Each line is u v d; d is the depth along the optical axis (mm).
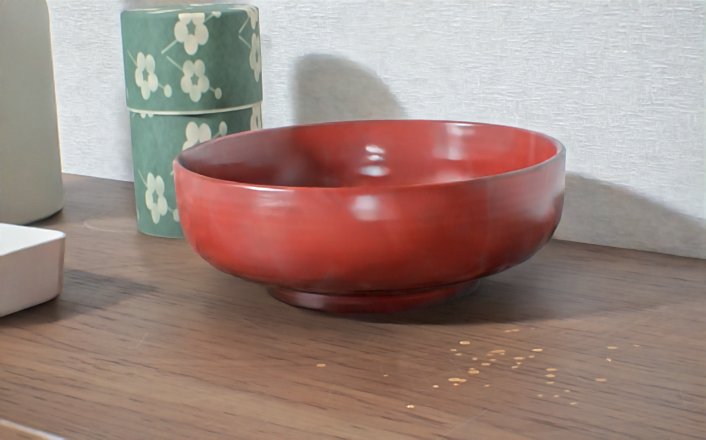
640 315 633
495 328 621
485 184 609
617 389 541
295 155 767
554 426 506
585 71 761
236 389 556
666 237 750
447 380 557
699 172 731
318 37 869
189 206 648
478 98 806
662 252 753
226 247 629
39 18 848
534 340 603
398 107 842
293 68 886
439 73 819
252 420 522
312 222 602
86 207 898
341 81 865
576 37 760
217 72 786
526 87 785
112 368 586
